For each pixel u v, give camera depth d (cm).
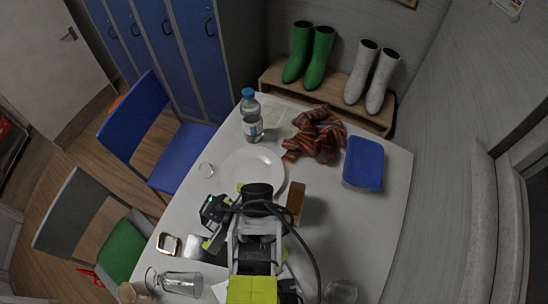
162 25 79.3
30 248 126.5
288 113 78.0
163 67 117.2
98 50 156.0
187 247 59.8
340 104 110.2
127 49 108.2
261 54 125.4
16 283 110.2
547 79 10.5
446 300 27.9
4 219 108.3
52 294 113.0
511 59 19.2
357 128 75.7
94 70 146.2
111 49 111.5
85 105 162.2
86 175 63.7
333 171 69.1
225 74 106.5
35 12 51.4
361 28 87.6
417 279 41.1
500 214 24.1
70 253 66.1
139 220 91.1
